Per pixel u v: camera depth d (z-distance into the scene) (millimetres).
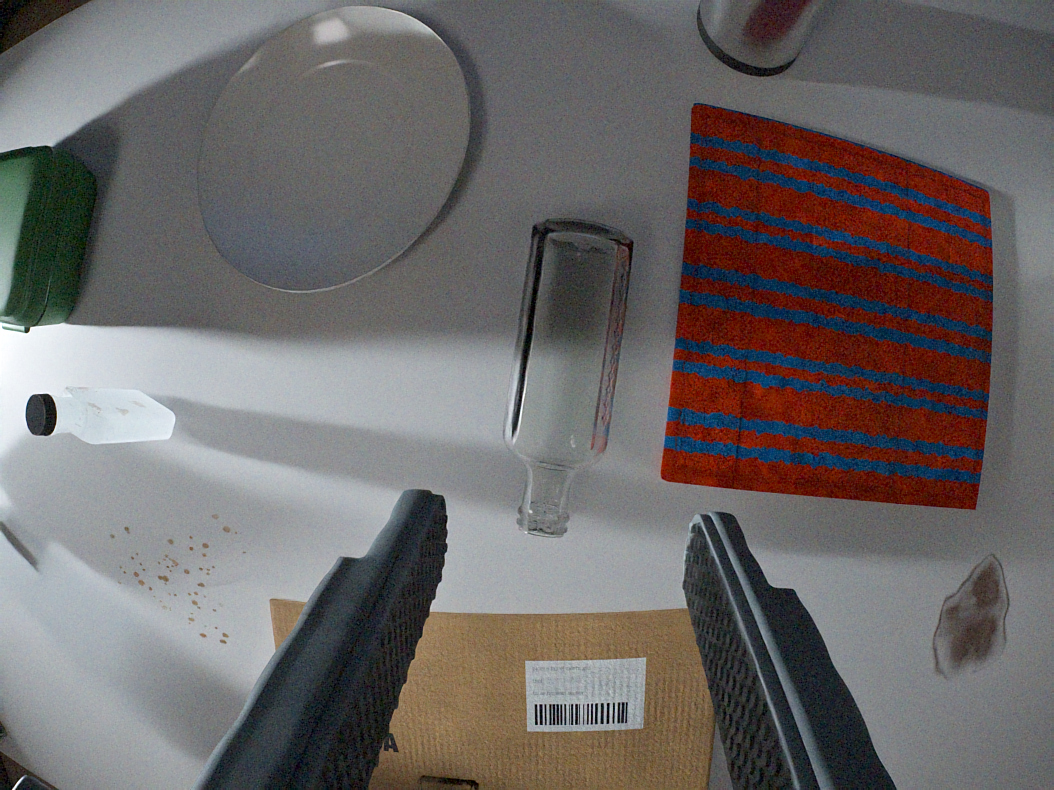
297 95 388
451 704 368
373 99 384
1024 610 342
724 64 373
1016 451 348
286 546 383
